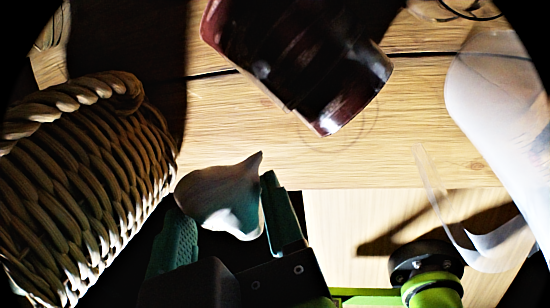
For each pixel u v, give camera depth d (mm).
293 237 118
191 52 217
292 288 89
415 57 189
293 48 133
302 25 128
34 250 115
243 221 163
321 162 259
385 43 188
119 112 191
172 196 1519
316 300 83
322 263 643
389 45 188
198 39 210
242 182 165
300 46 132
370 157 247
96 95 128
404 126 223
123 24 209
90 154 160
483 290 609
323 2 128
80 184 147
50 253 126
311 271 92
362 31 138
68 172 144
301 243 113
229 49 146
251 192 166
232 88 230
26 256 114
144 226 1740
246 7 125
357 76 141
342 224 557
